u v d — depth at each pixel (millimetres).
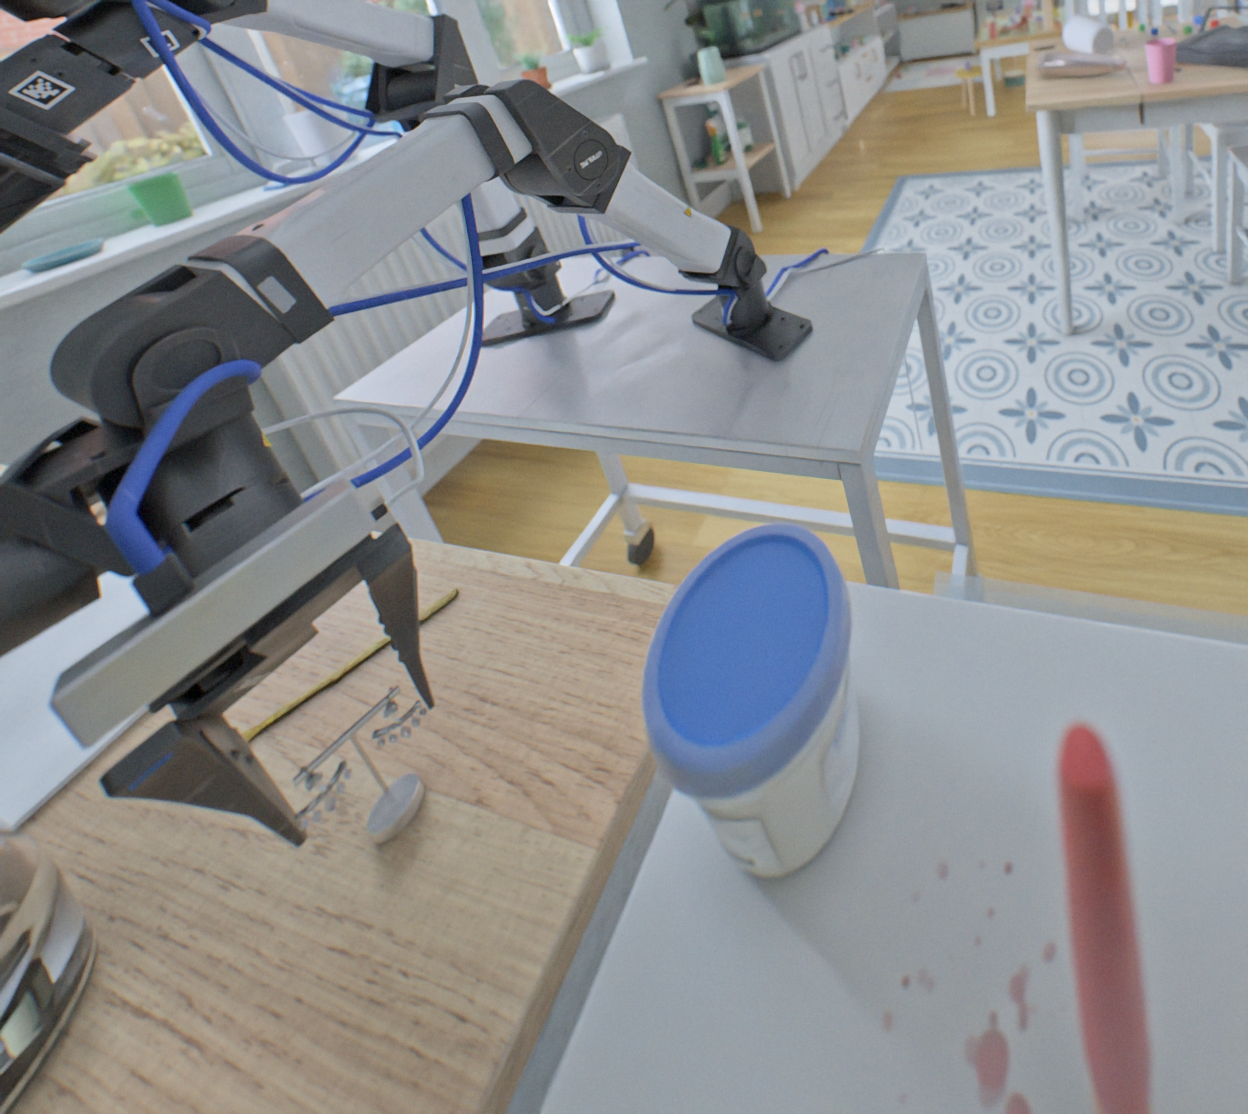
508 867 296
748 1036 190
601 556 1326
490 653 398
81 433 305
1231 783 223
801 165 3266
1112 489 1251
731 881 223
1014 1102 171
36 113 414
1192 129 2276
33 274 1064
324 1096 241
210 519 298
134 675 219
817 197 3072
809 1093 179
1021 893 208
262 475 315
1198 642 267
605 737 340
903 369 1720
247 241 326
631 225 574
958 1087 175
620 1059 191
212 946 289
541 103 467
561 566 450
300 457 1368
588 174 504
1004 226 2412
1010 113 3804
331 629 435
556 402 698
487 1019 252
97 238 1207
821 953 203
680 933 213
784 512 1121
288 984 272
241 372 299
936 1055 181
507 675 382
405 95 708
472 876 295
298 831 286
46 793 363
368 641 421
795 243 2618
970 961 196
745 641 227
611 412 663
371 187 375
